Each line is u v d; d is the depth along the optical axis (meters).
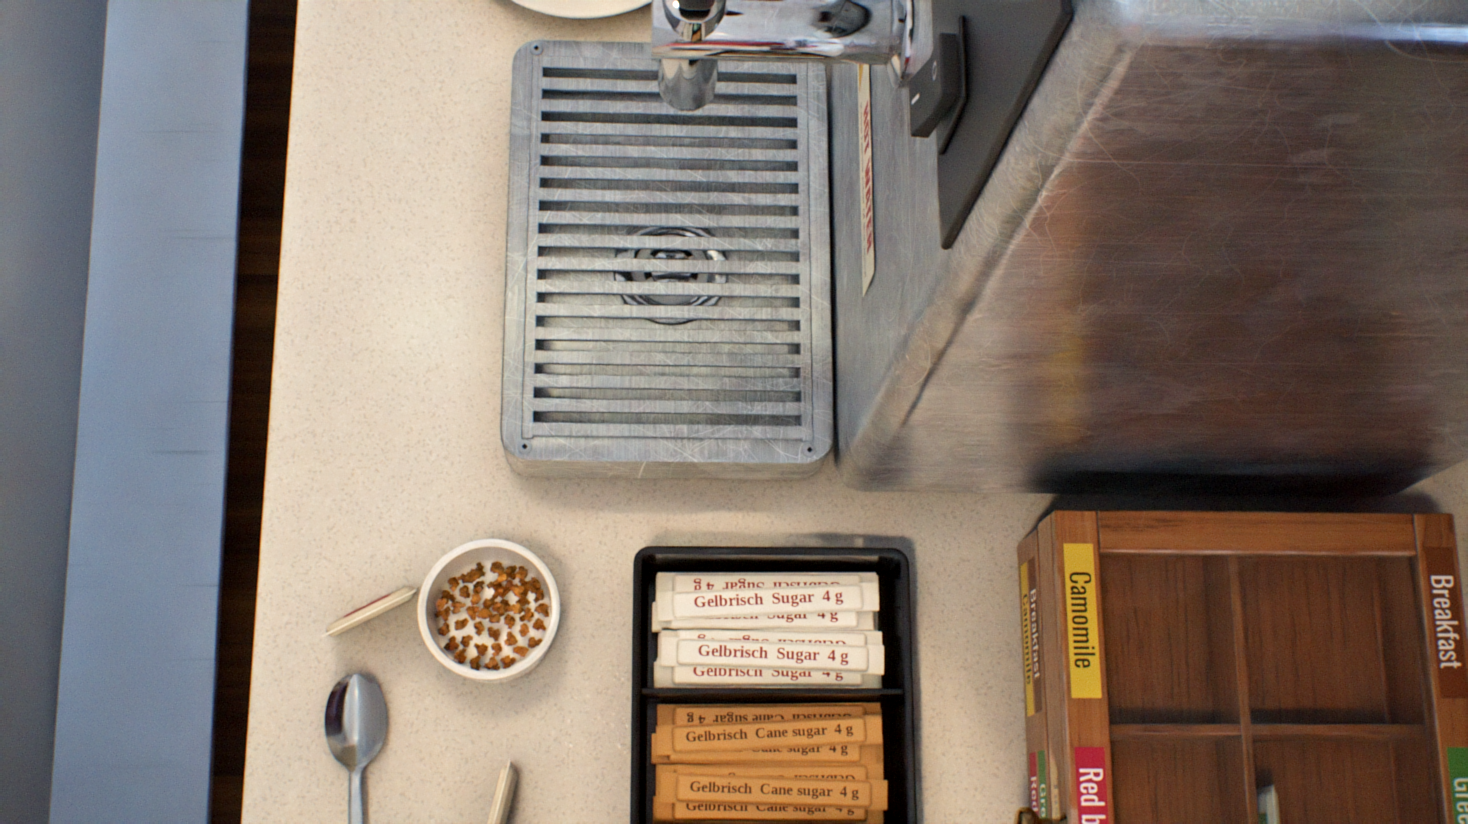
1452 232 0.508
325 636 0.836
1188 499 0.885
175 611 1.492
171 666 1.480
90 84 0.962
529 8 0.914
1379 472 0.812
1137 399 0.685
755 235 0.899
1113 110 0.426
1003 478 0.820
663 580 0.832
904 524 0.871
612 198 0.856
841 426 0.822
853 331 0.783
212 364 1.552
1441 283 0.552
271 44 1.886
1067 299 0.566
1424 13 0.390
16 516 0.835
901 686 0.808
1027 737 0.842
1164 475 0.815
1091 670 0.777
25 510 0.848
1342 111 0.427
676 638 0.820
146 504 1.515
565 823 0.821
